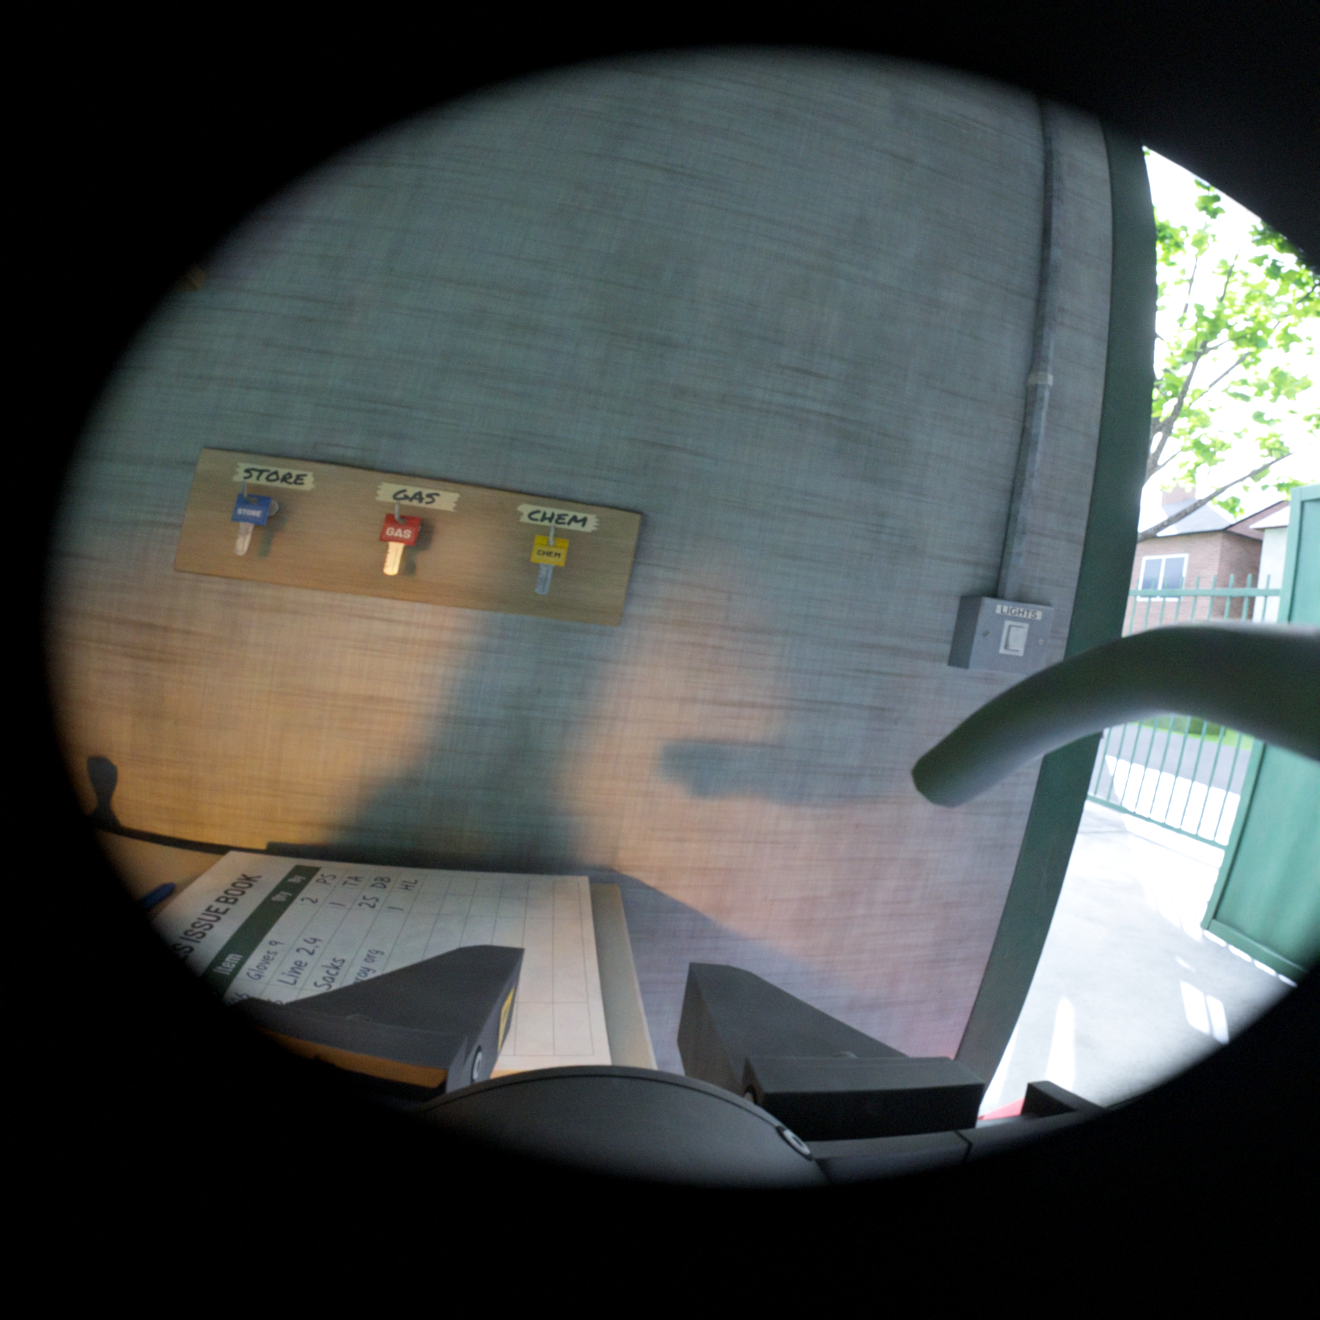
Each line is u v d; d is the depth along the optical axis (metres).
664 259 0.475
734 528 0.502
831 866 0.540
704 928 0.510
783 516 0.513
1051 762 0.600
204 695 0.400
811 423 0.516
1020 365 0.572
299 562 0.404
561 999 0.286
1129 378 0.611
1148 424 0.620
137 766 0.385
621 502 0.476
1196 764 3.241
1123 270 0.607
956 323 0.551
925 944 0.573
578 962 0.324
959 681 0.567
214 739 0.402
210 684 0.401
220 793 0.404
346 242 0.408
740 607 0.506
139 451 0.377
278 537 0.399
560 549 0.430
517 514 0.443
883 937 0.559
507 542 0.442
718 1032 0.105
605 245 0.462
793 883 0.531
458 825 0.453
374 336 0.420
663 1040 0.505
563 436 0.462
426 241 0.425
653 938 0.498
